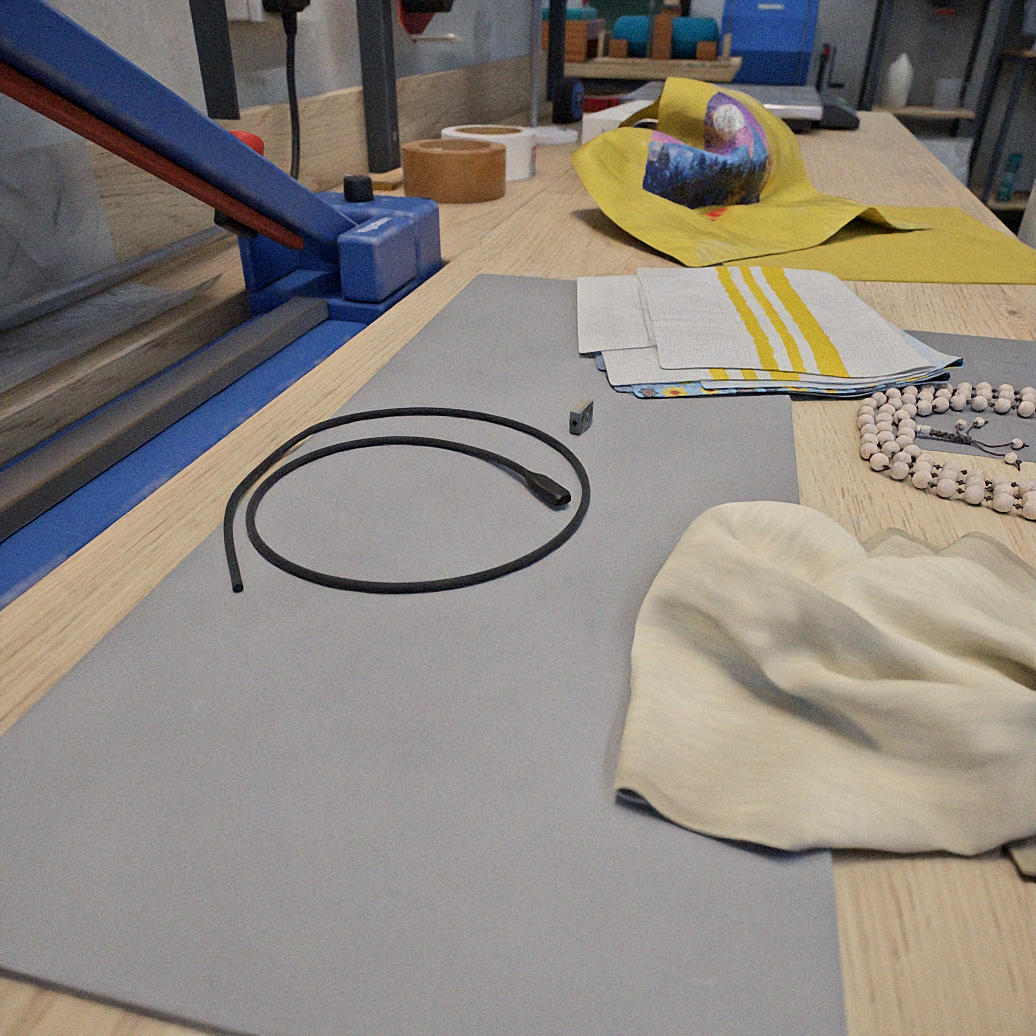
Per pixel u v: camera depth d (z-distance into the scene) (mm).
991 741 201
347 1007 167
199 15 652
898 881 197
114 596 287
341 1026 164
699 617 246
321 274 626
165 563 304
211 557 300
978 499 342
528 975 173
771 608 229
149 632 264
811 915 185
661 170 780
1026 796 200
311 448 374
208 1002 167
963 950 183
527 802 210
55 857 195
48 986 173
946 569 269
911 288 613
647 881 191
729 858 197
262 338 503
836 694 219
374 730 230
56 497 360
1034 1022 170
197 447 409
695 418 406
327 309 574
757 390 429
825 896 189
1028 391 432
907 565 267
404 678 248
